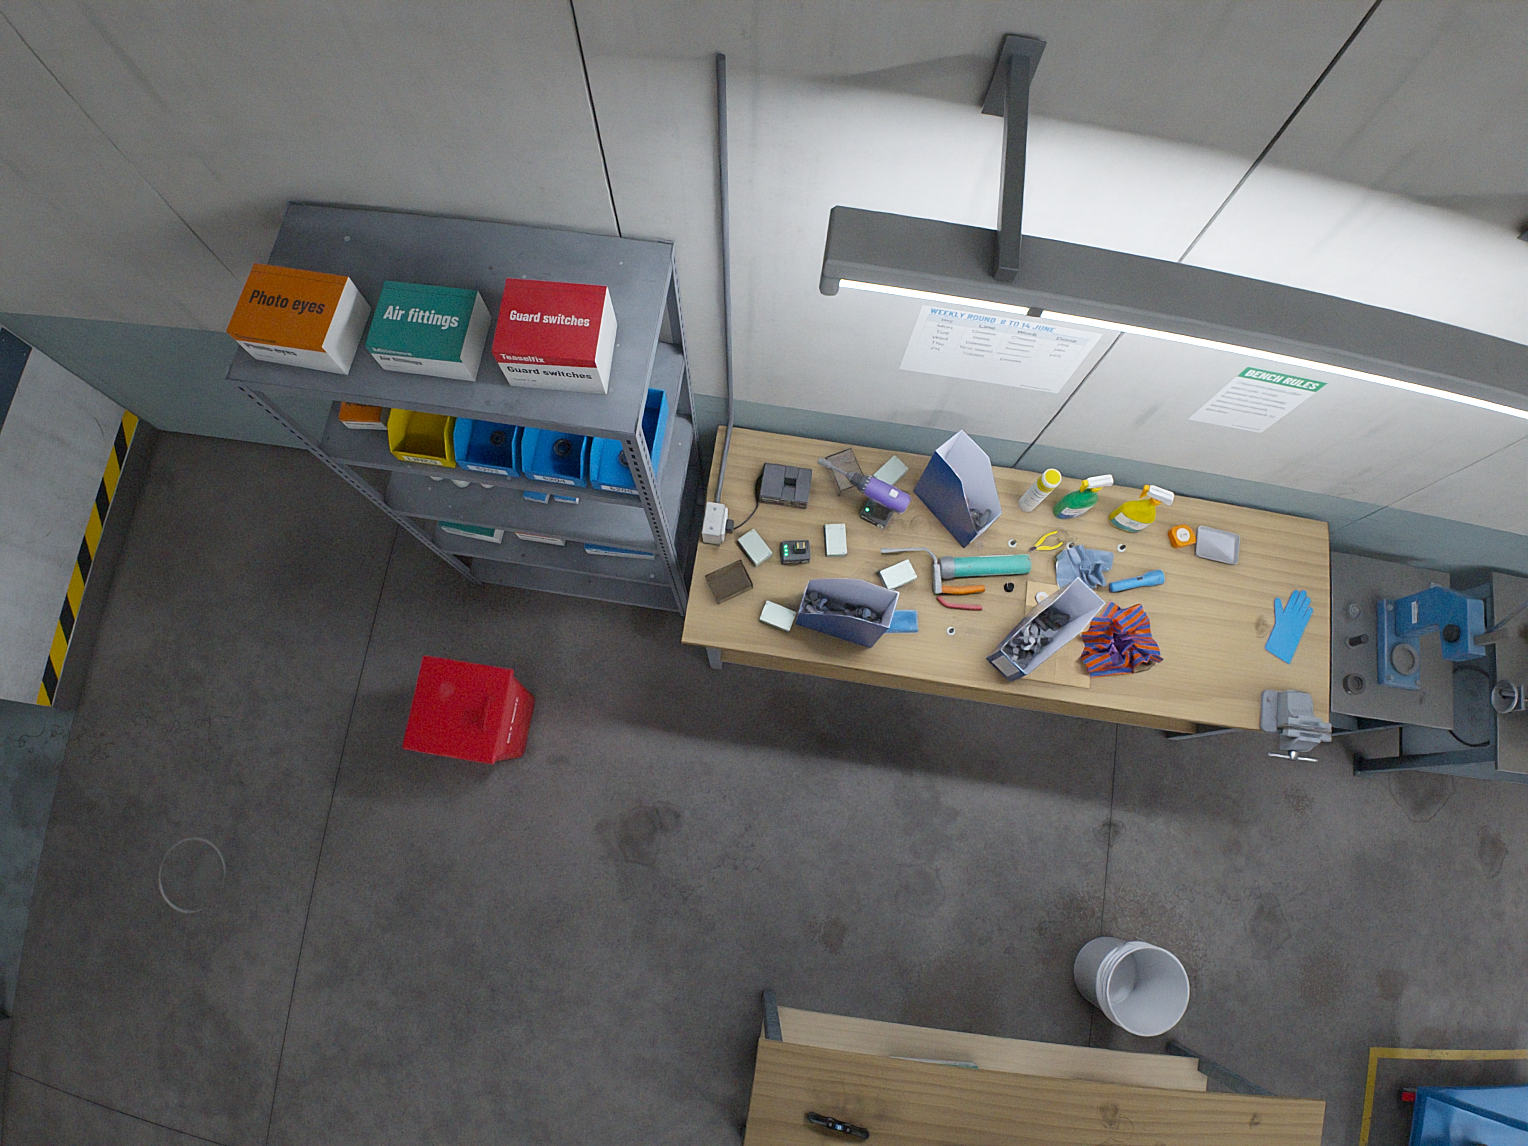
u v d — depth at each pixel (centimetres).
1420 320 115.5
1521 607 222.7
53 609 316.0
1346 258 150.2
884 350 213.7
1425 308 158.0
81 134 166.5
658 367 220.5
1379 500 244.8
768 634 252.9
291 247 180.4
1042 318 189.3
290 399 306.6
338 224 181.7
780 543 259.3
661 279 178.7
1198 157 135.2
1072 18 114.8
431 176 172.3
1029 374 213.3
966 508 238.2
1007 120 118.5
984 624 254.1
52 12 130.5
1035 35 118.9
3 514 284.5
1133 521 252.1
